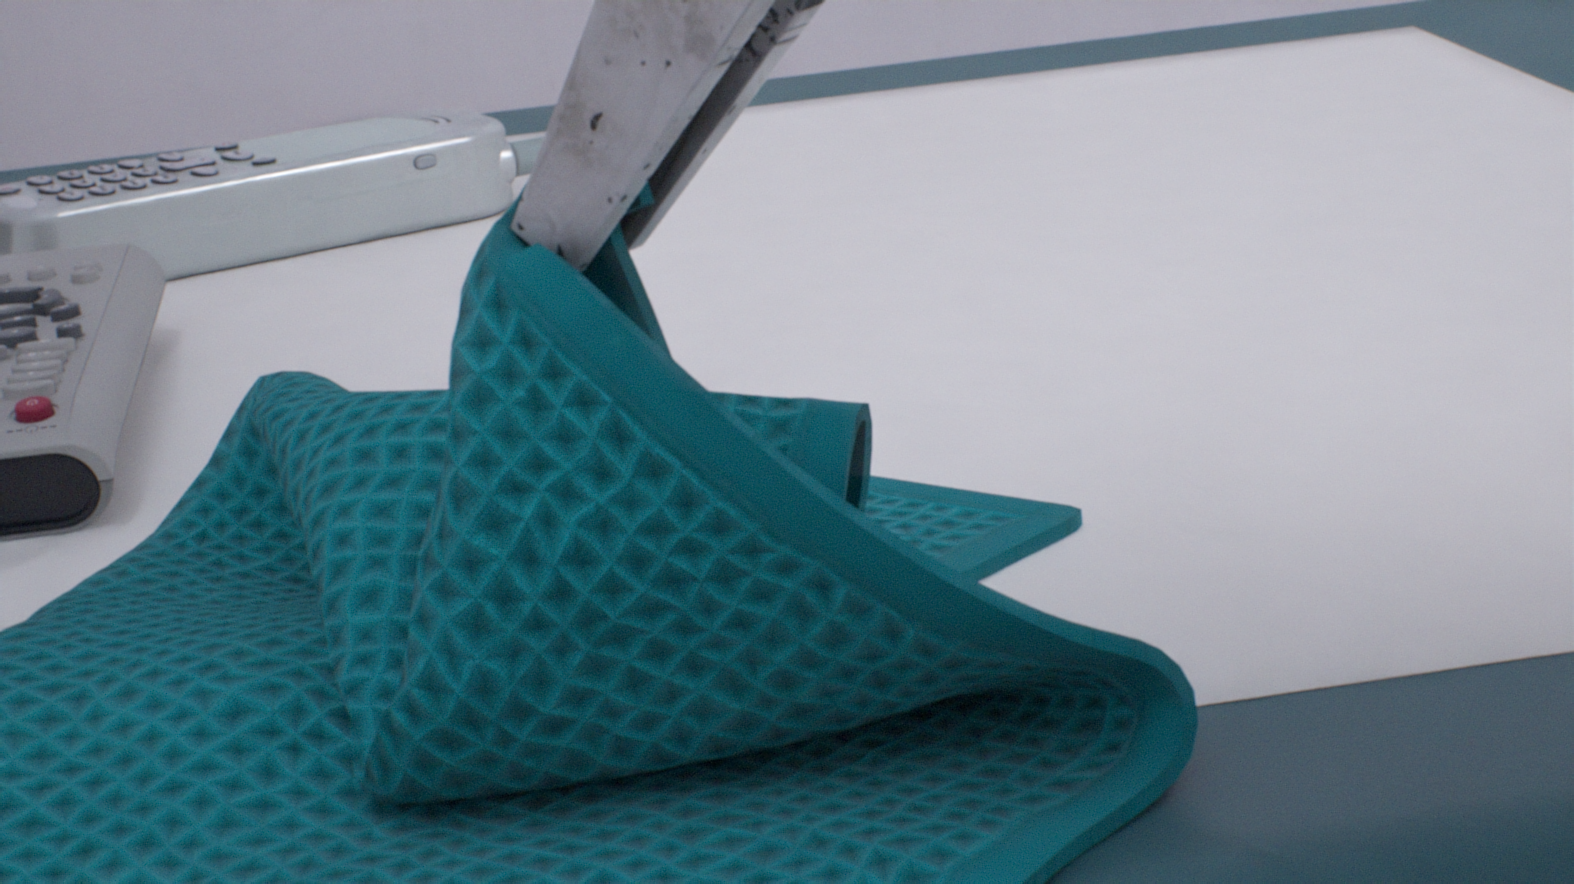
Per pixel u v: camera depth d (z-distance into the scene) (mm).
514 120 940
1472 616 468
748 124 897
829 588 397
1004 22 1133
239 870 409
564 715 409
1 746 431
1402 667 451
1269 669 455
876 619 400
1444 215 712
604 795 426
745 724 413
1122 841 404
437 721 408
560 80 1115
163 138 1100
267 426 495
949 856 397
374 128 816
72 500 575
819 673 407
